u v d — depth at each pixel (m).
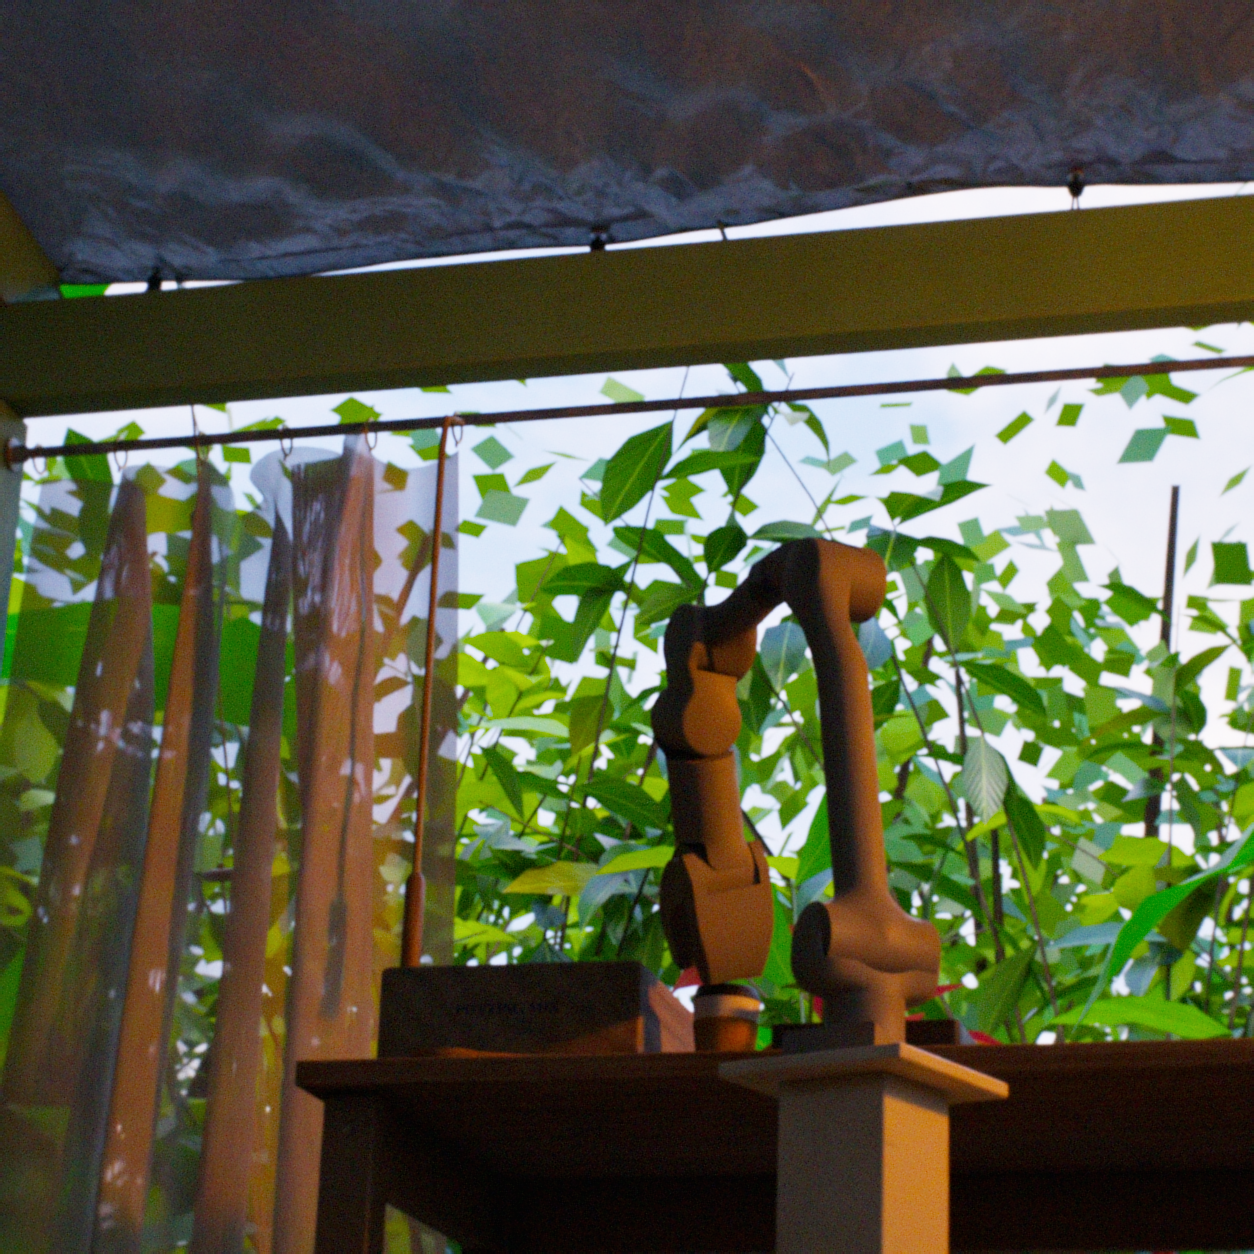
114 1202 3.580
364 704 3.866
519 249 4.182
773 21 3.724
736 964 2.973
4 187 4.173
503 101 3.873
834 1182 2.504
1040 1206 3.138
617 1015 3.008
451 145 3.973
